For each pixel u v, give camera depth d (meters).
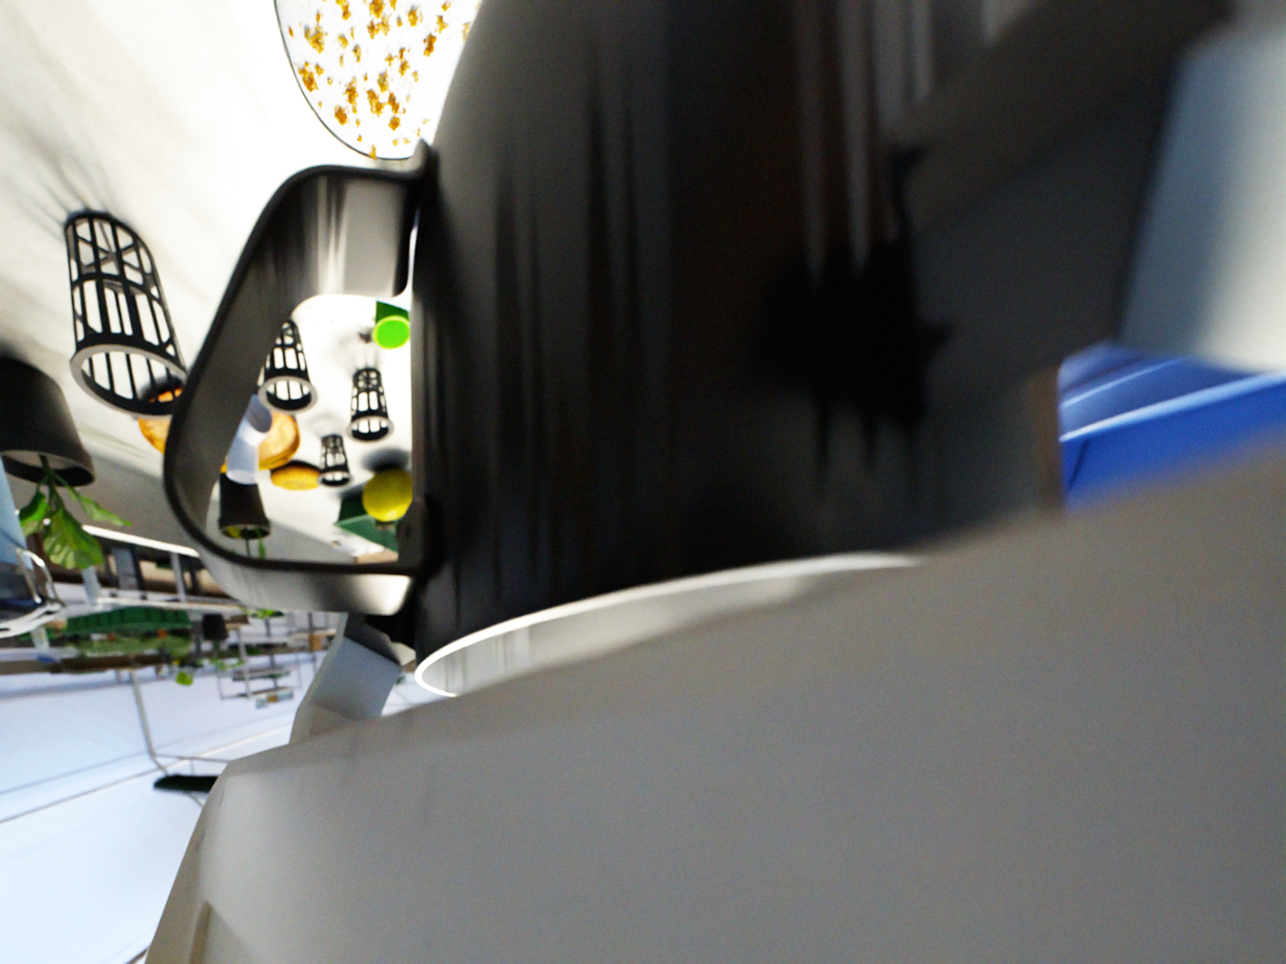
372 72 0.128
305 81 0.132
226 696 4.316
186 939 0.093
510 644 0.124
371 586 0.069
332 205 0.069
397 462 0.621
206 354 0.061
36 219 0.251
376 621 0.086
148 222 0.257
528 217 0.051
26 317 0.320
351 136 0.146
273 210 0.063
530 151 0.050
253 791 0.084
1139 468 0.759
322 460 0.596
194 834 0.111
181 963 0.090
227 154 0.226
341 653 0.092
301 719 0.095
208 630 1.394
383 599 0.074
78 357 0.265
